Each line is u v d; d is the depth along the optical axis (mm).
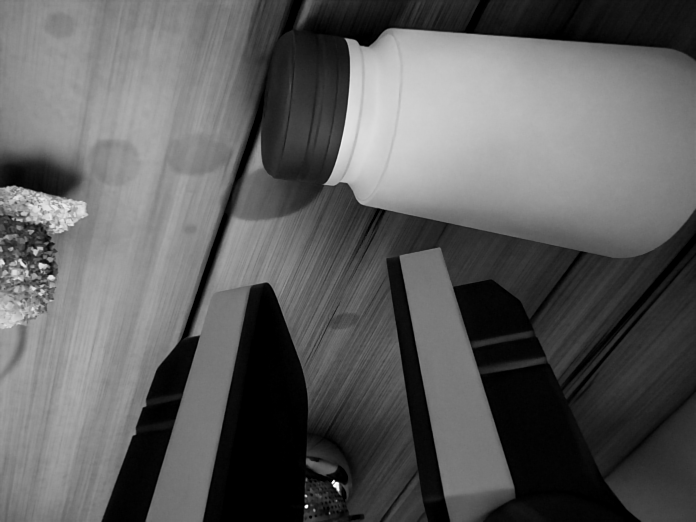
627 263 263
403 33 148
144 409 66
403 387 280
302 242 213
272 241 210
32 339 213
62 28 153
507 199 151
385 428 297
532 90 143
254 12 162
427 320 61
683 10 191
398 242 223
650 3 186
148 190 187
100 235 193
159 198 190
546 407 53
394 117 140
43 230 166
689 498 347
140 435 63
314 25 167
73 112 167
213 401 58
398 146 141
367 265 227
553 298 267
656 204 152
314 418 279
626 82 147
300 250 215
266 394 66
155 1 154
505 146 143
